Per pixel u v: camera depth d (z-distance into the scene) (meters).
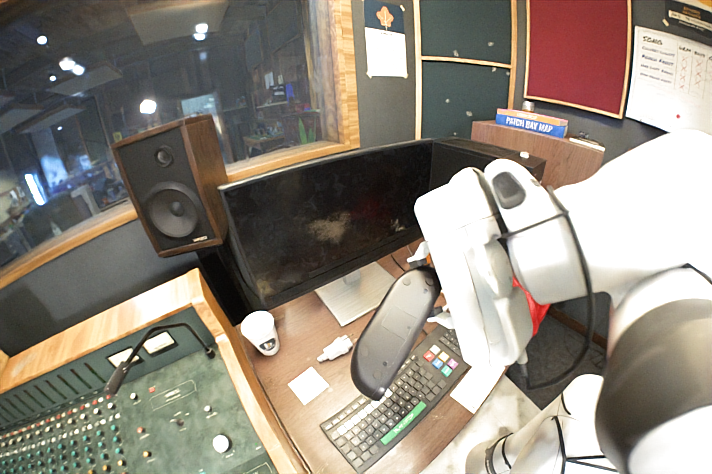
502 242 0.724
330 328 0.664
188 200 0.501
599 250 0.100
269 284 0.573
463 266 0.217
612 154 0.753
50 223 0.914
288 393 0.495
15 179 2.315
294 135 2.708
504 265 0.203
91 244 0.560
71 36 1.220
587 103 0.739
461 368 0.501
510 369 1.099
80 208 1.074
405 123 1.260
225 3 1.794
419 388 0.467
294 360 0.576
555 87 0.841
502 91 1.105
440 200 0.230
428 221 0.247
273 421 0.391
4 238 1.641
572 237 0.111
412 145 0.635
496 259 0.198
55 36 0.985
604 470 0.102
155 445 0.268
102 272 0.613
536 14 0.708
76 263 0.532
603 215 0.098
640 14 0.305
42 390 0.199
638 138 0.602
